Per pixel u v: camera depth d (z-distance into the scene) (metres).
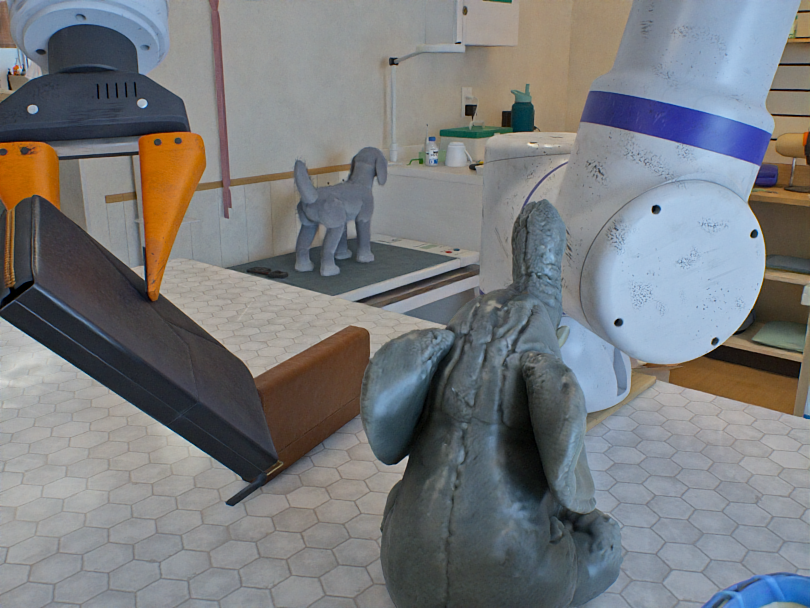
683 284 0.650
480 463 0.503
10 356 1.042
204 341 0.508
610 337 0.655
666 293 0.648
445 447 0.511
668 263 0.641
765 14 0.627
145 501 0.703
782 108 3.320
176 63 2.244
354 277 2.333
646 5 0.660
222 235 2.476
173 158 0.482
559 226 0.602
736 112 0.629
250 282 1.393
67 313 0.380
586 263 0.649
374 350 1.070
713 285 0.657
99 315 0.400
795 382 3.177
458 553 0.491
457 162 2.871
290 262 2.502
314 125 2.689
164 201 0.475
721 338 0.674
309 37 2.600
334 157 2.789
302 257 2.373
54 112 0.474
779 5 0.629
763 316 3.563
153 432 0.832
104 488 0.724
